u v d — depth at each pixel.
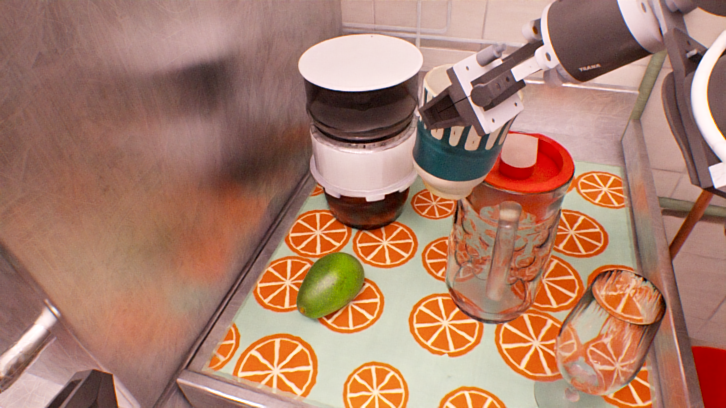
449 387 0.510
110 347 0.428
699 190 0.880
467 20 0.811
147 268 0.458
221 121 0.534
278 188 0.711
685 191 0.890
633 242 0.656
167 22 0.424
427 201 0.741
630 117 0.805
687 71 0.221
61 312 0.370
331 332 0.569
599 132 0.842
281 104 0.671
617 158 0.803
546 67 0.274
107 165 0.388
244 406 0.507
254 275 0.644
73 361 0.447
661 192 0.907
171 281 0.498
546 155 0.476
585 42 0.266
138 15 0.391
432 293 0.606
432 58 0.877
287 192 0.745
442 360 0.531
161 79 0.430
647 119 0.823
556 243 0.661
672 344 0.489
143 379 0.482
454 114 0.318
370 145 0.563
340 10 0.824
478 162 0.368
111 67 0.374
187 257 0.518
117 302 0.427
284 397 0.511
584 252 0.646
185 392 0.539
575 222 0.690
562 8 0.275
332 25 0.801
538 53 0.274
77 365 0.452
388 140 0.567
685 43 0.232
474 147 0.357
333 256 0.572
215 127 0.525
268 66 0.615
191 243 0.521
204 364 0.546
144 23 0.399
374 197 0.604
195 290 0.545
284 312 0.594
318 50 0.584
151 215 0.450
